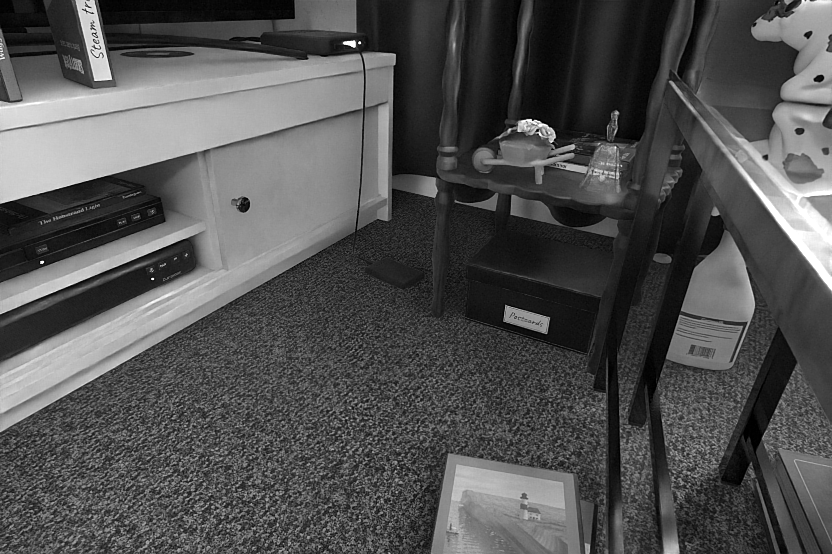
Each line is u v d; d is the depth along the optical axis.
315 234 1.012
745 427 0.549
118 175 0.900
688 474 0.600
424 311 0.889
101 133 0.607
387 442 0.628
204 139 0.731
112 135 0.619
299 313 0.872
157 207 0.789
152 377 0.718
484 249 0.865
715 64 0.803
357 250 1.090
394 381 0.727
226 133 0.761
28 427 0.631
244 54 0.976
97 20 0.592
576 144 0.792
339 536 0.518
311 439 0.629
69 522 0.522
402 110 1.250
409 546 0.511
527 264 0.822
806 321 0.158
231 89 0.743
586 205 0.652
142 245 0.745
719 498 0.572
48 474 0.572
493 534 0.478
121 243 0.747
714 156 0.298
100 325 0.721
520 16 0.843
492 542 0.471
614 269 0.676
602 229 1.194
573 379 0.743
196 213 0.834
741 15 0.770
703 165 0.320
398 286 0.951
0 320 0.627
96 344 0.683
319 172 1.004
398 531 0.525
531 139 0.695
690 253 0.550
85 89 0.610
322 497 0.557
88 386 0.698
